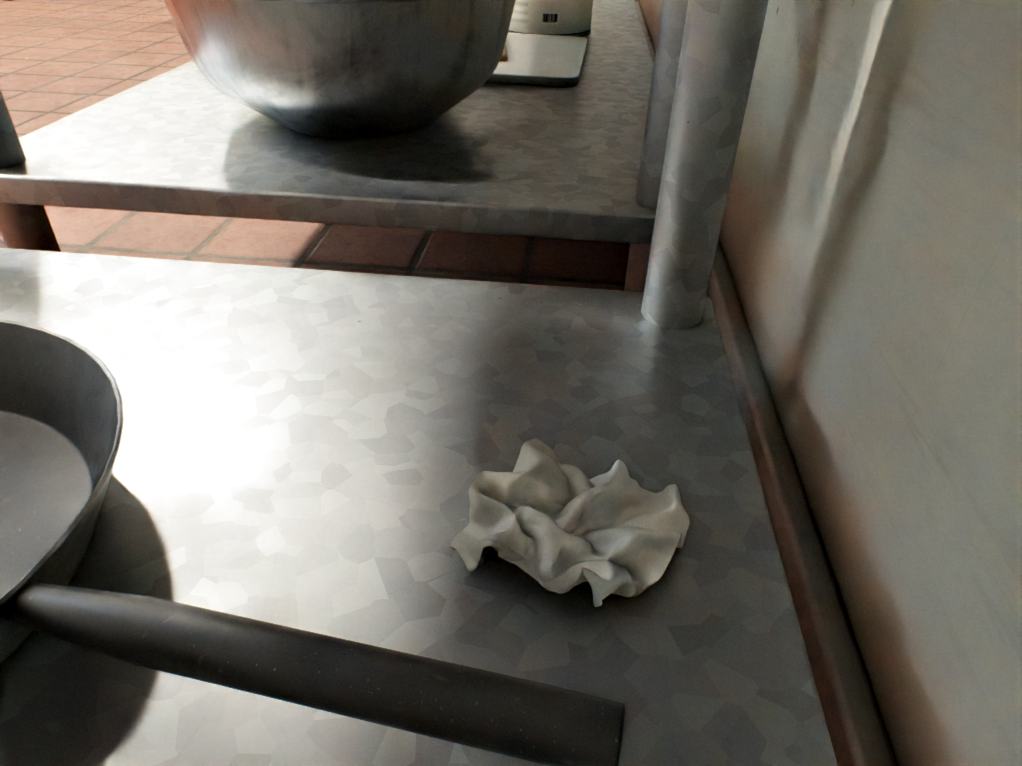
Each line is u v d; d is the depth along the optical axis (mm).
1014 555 231
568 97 828
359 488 327
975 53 278
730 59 357
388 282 492
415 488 328
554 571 283
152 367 402
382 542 301
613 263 1028
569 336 440
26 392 355
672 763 229
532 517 301
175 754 227
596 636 266
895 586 308
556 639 265
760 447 462
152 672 250
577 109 786
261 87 593
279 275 497
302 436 356
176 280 487
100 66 1950
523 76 866
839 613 352
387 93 598
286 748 229
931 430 288
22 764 223
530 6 1101
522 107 788
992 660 238
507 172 613
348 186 577
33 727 233
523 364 414
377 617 271
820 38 461
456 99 660
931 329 294
